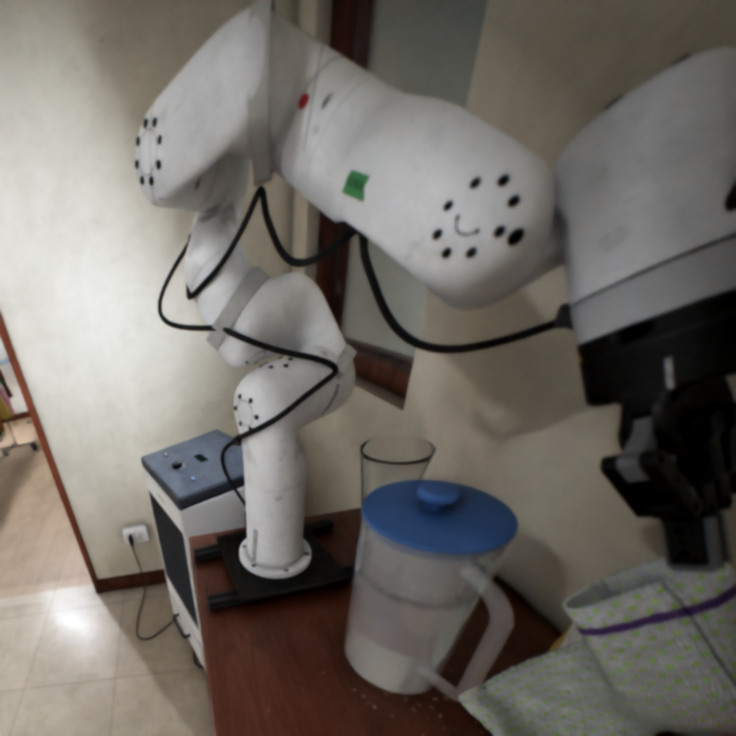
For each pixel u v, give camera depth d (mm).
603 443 377
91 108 973
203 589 645
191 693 1402
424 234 256
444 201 243
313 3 800
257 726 438
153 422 1455
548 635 447
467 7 864
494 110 438
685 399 228
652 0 297
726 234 201
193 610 1239
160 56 919
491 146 226
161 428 1468
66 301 1226
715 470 226
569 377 400
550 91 378
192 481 1004
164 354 1311
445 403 587
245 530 710
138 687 1475
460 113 235
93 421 1459
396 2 862
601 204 229
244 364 492
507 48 413
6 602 2117
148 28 894
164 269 1169
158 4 873
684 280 211
